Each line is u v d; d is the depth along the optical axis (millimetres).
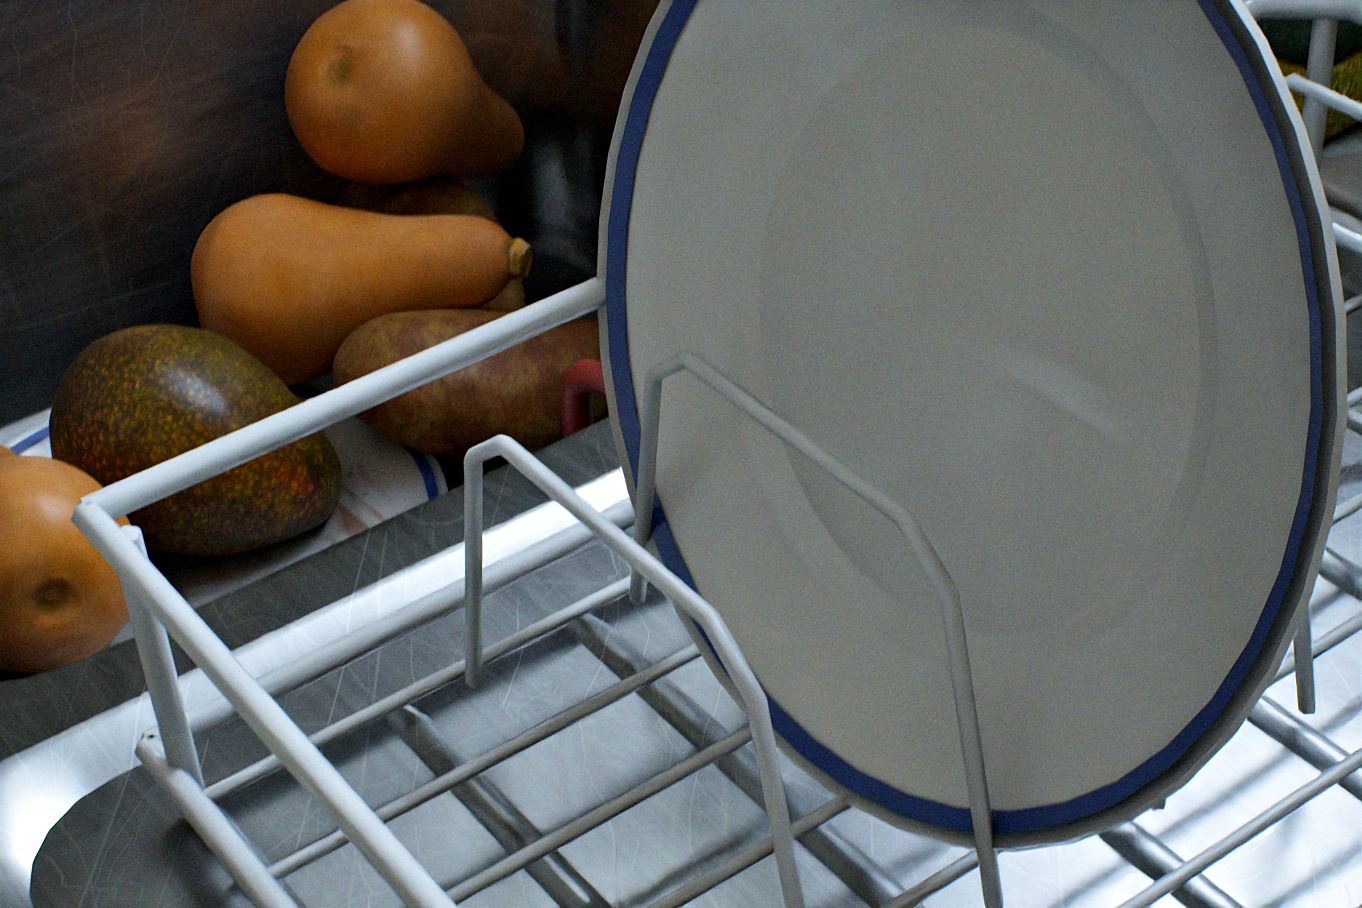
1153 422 382
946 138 410
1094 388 391
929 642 428
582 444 545
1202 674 370
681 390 467
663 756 469
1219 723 365
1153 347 380
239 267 811
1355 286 588
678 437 468
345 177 843
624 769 467
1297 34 619
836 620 443
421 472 802
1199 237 367
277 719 374
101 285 863
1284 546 353
